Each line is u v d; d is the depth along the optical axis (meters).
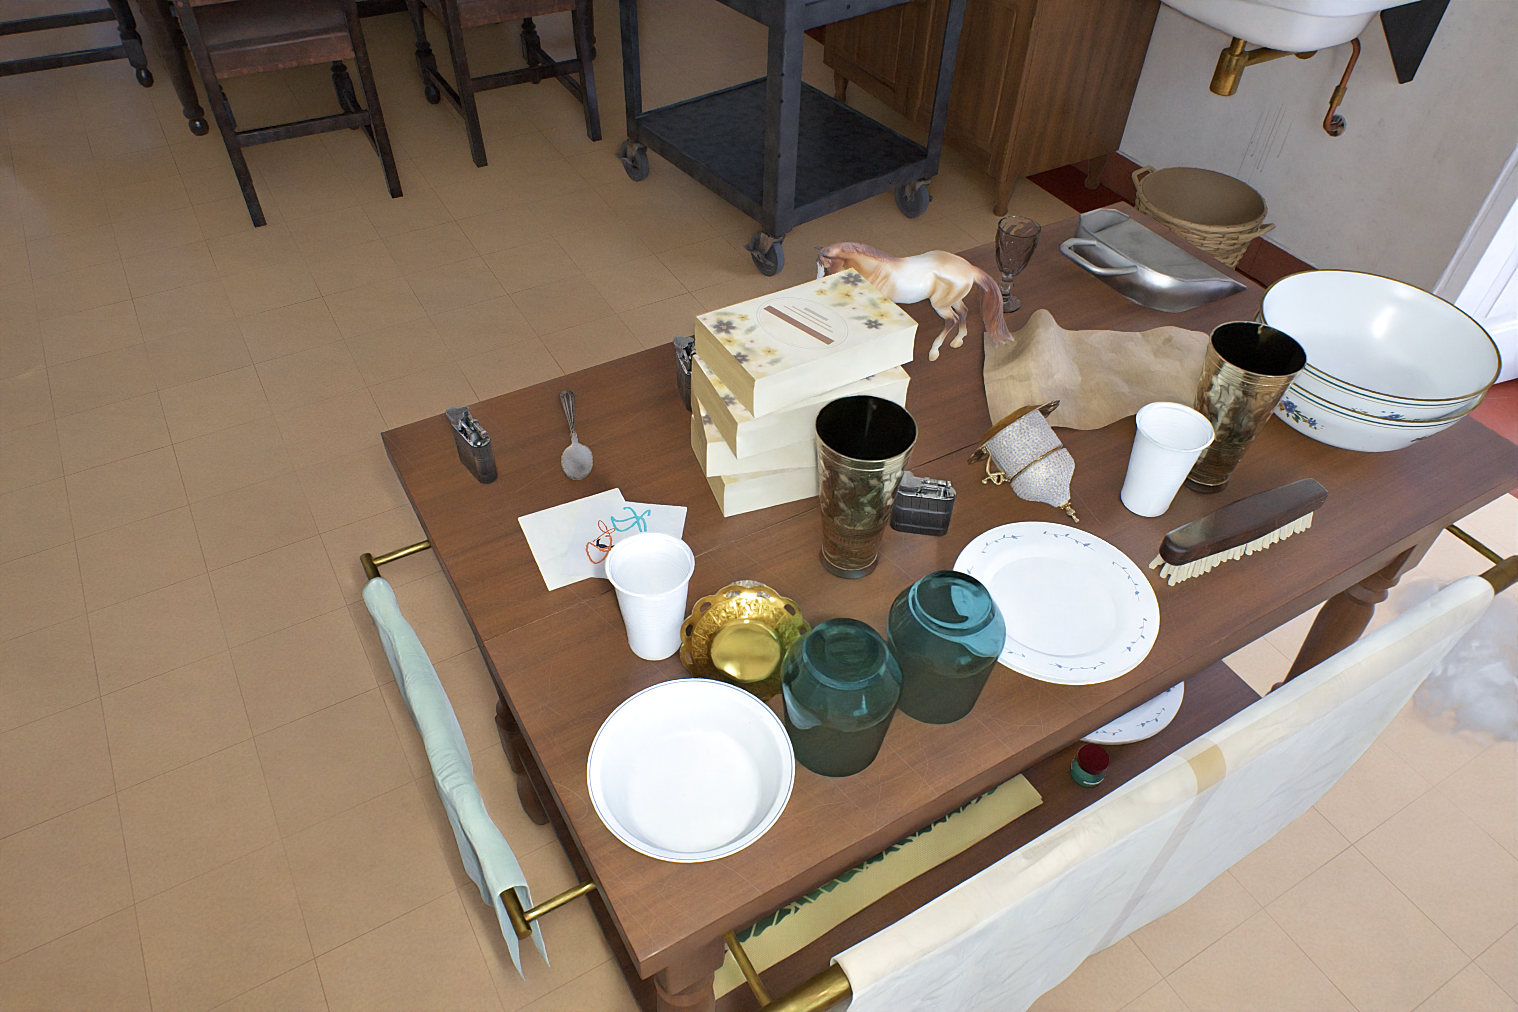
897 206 2.956
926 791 0.794
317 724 1.696
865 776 0.802
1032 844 0.833
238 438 2.182
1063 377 1.152
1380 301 1.136
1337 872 1.564
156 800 1.592
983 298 1.127
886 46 3.044
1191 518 1.013
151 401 2.258
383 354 2.400
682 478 1.033
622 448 1.062
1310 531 1.005
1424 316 1.114
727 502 0.987
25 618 1.832
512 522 0.983
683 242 2.785
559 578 0.935
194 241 2.720
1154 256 1.354
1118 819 0.850
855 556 0.923
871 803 0.785
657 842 0.751
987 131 2.793
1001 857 1.311
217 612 1.853
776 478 0.988
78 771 1.623
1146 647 0.869
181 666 1.769
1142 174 2.941
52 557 1.934
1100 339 1.217
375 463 2.139
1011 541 0.956
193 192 2.899
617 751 0.783
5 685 1.732
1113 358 1.191
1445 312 1.097
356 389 2.307
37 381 2.296
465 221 2.830
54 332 2.424
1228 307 1.277
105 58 3.260
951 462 1.061
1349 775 1.683
